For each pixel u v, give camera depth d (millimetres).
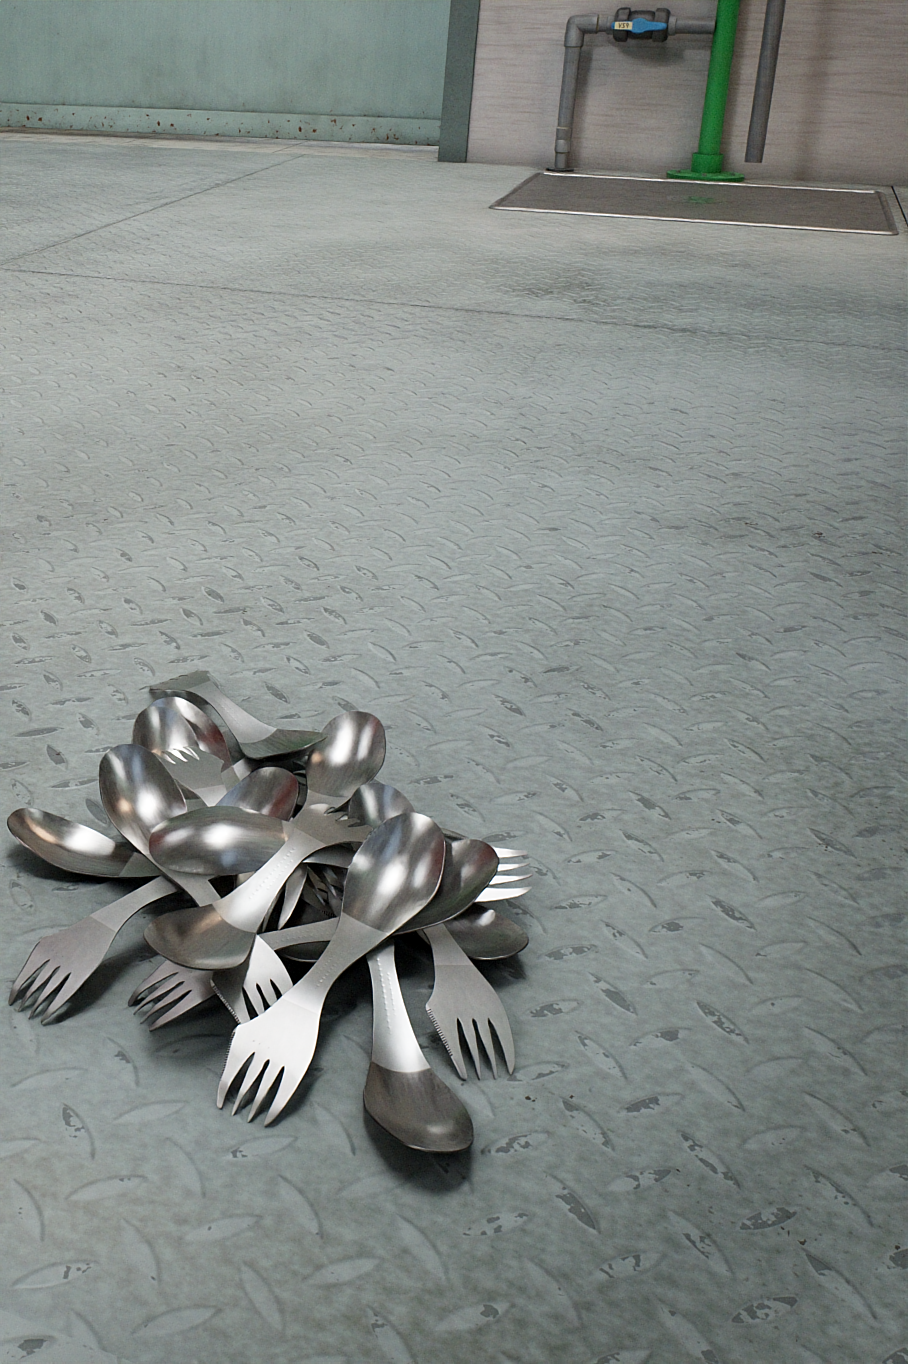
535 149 3299
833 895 689
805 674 908
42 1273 491
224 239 2401
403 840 665
